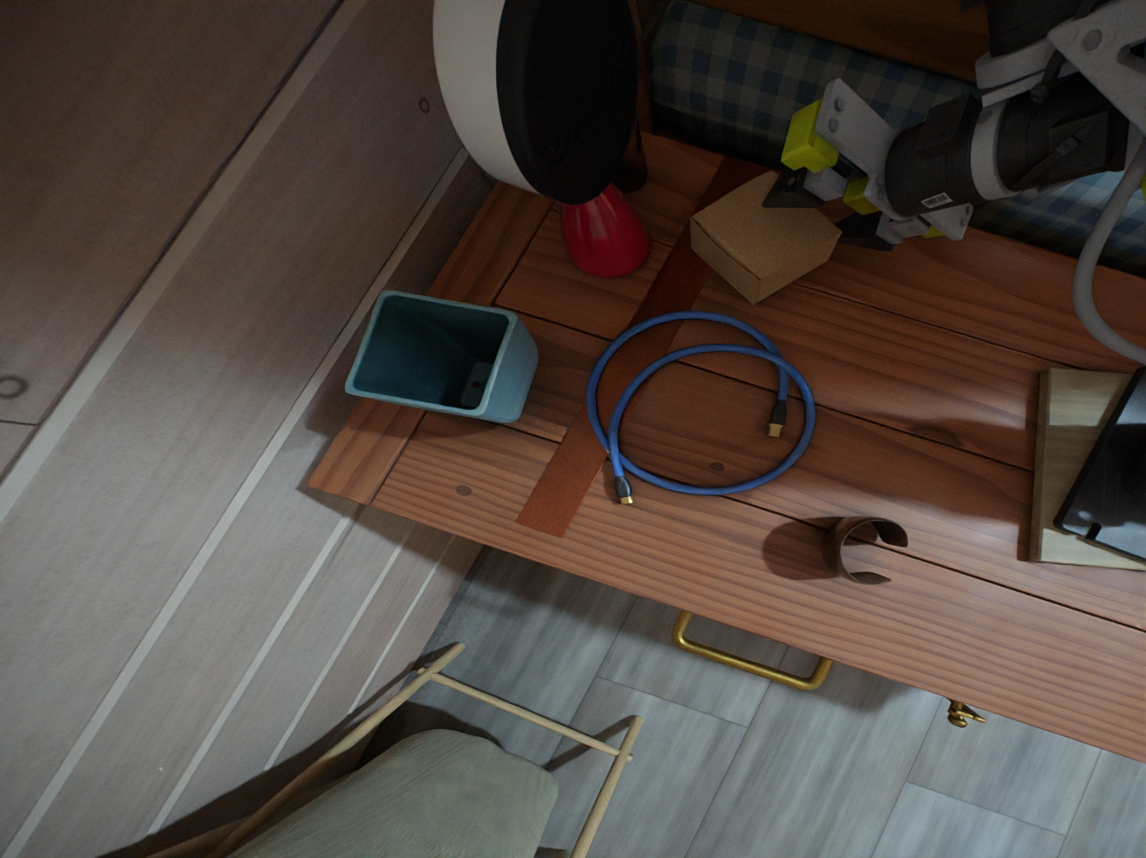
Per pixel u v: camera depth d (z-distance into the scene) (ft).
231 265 0.909
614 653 2.672
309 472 1.322
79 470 0.848
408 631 2.377
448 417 1.161
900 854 2.546
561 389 1.168
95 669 1.045
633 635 2.683
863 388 1.167
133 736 1.216
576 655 2.671
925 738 2.615
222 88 0.776
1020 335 1.183
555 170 0.773
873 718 2.628
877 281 1.200
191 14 0.705
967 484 1.139
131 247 0.769
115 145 0.700
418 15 0.999
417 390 1.039
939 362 1.175
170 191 0.779
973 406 1.161
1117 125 0.588
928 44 0.995
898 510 1.132
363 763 2.606
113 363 0.819
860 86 1.329
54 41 0.609
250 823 1.618
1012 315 1.189
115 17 0.644
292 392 1.156
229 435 1.065
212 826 1.694
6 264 0.661
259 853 1.264
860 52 1.292
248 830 1.604
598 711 2.635
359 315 1.231
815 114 0.731
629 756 2.352
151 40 0.682
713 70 1.395
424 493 1.139
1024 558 1.118
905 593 1.109
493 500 1.136
